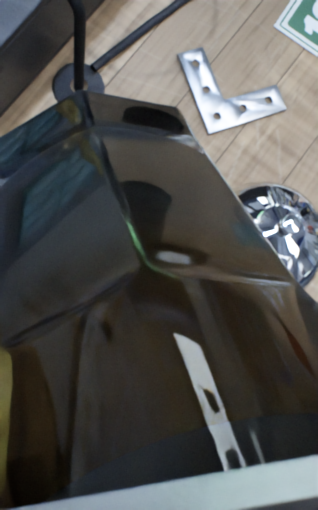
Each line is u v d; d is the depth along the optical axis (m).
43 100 0.534
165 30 0.561
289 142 0.562
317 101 0.572
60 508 0.055
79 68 0.508
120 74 0.548
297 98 0.570
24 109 0.531
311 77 0.575
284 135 0.562
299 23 0.580
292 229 0.475
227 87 0.561
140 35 0.551
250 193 0.505
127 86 0.547
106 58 0.540
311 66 0.577
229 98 0.560
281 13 0.581
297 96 0.570
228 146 0.553
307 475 0.053
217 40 0.567
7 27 0.428
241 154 0.554
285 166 0.558
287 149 0.561
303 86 0.573
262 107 0.559
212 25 0.569
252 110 0.557
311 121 0.568
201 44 0.564
